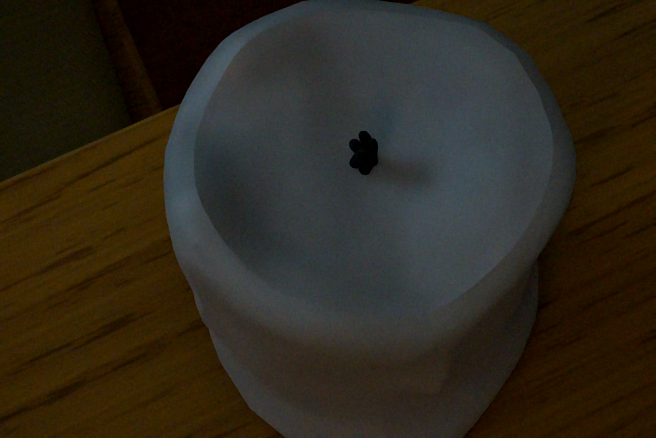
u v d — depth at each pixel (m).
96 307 0.399
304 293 0.323
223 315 0.346
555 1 0.424
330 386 0.357
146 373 0.393
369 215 0.334
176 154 0.338
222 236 0.325
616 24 0.422
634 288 0.398
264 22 0.343
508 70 0.335
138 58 0.740
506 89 0.334
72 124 0.698
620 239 0.403
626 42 0.420
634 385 0.390
